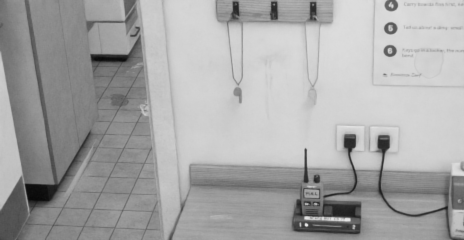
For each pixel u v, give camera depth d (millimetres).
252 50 2769
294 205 2867
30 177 4615
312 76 2778
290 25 2714
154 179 4798
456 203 2608
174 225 3090
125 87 5789
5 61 4332
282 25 2718
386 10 2642
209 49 2790
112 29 6026
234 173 2958
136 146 5117
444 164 2845
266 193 2936
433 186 2867
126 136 5225
